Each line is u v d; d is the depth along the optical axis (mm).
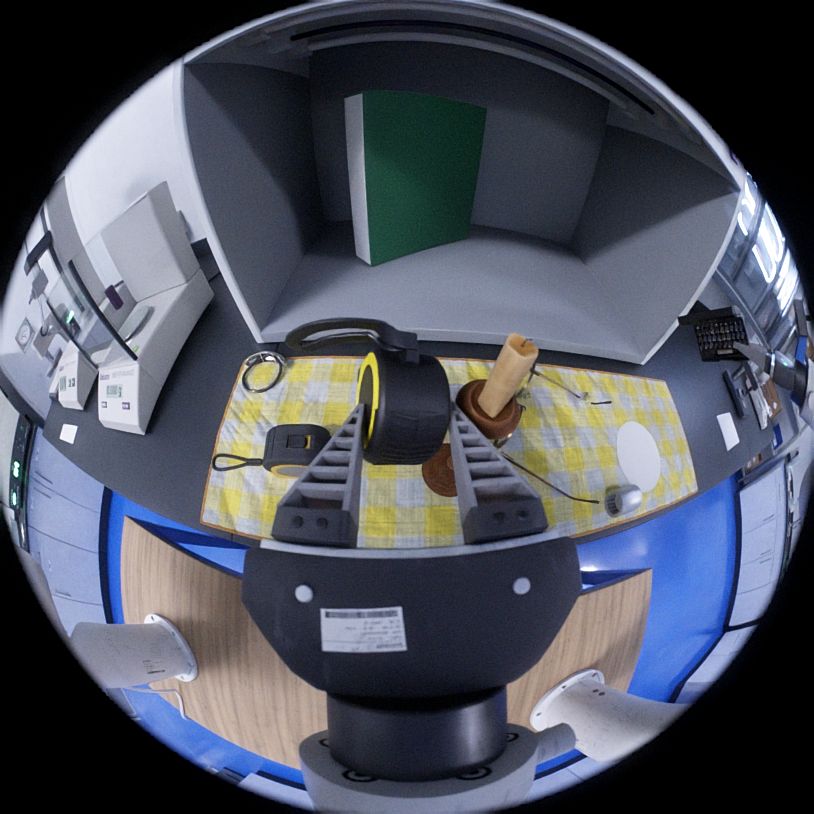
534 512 83
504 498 104
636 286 325
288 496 91
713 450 265
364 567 69
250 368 323
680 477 247
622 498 212
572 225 471
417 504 250
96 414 279
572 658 172
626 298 362
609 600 210
